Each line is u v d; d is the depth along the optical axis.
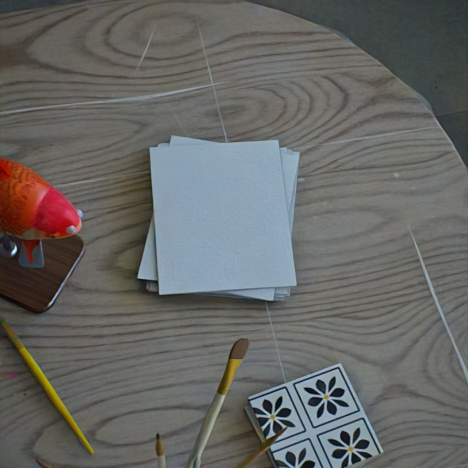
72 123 1.223
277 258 1.137
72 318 1.118
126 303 1.127
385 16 2.271
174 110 1.234
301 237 1.167
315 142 1.221
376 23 2.262
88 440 1.061
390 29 2.256
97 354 1.101
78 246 1.145
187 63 1.264
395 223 1.178
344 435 1.057
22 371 1.091
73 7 1.295
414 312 1.132
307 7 2.276
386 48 2.234
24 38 1.273
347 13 2.272
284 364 1.102
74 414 1.073
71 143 1.211
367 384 1.095
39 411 1.073
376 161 1.212
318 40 1.284
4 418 1.069
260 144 1.200
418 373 1.102
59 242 1.146
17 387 1.083
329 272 1.150
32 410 1.073
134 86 1.247
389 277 1.149
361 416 1.066
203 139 1.219
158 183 1.174
